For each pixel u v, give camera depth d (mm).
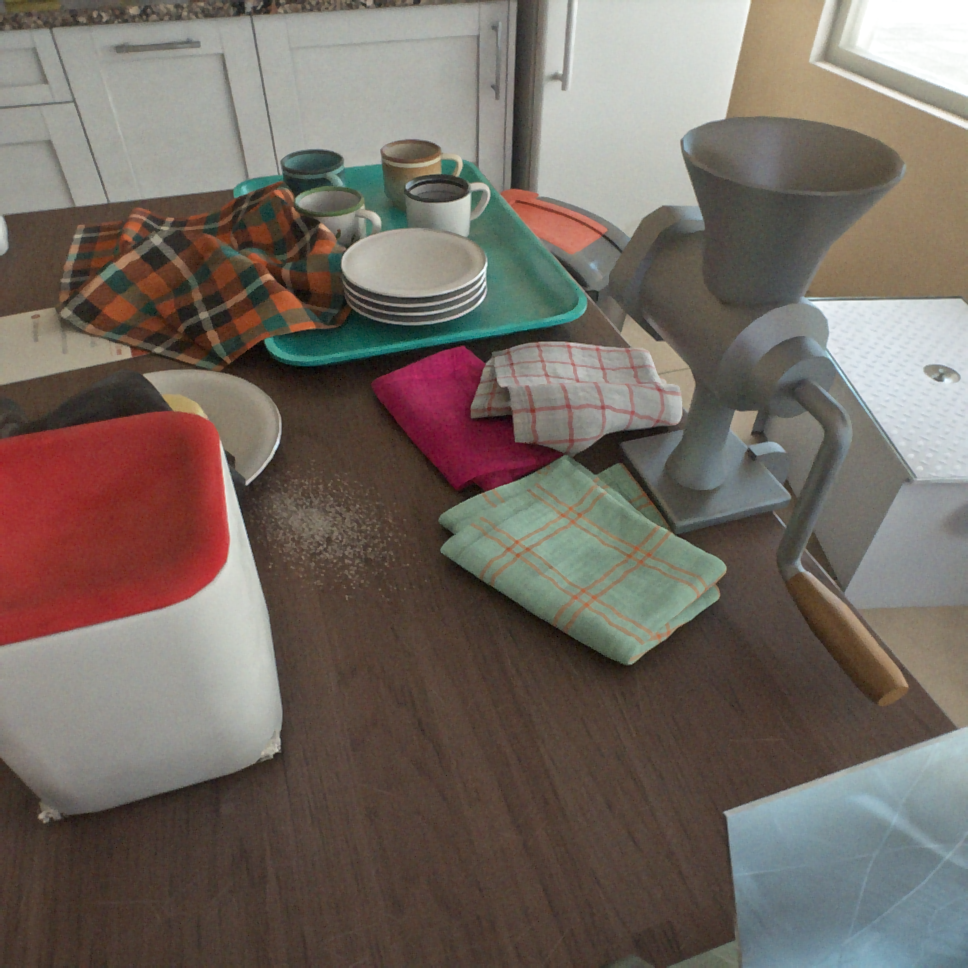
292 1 1582
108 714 277
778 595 415
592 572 413
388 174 755
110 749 292
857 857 141
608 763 343
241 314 592
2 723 263
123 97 1641
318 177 718
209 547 265
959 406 1419
